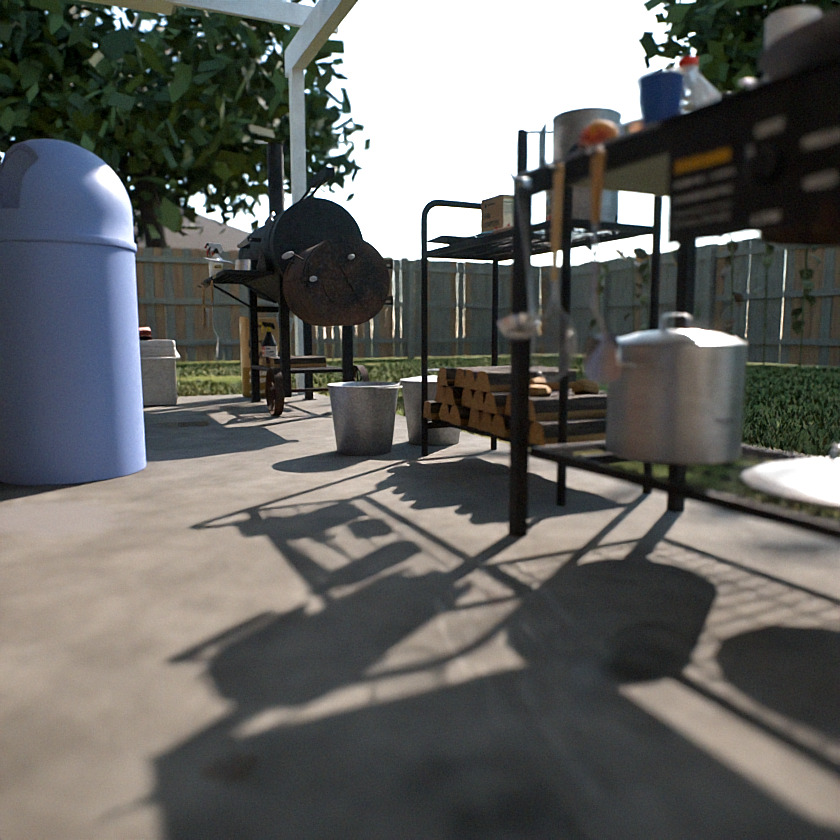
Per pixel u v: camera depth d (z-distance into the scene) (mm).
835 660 925
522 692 853
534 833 608
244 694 850
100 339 2072
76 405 2043
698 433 1280
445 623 1060
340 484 2051
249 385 4876
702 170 987
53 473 2041
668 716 795
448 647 978
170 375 4405
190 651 966
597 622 1059
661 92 1111
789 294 9243
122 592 1189
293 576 1269
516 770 698
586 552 1401
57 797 654
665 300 11299
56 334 1996
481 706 821
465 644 987
